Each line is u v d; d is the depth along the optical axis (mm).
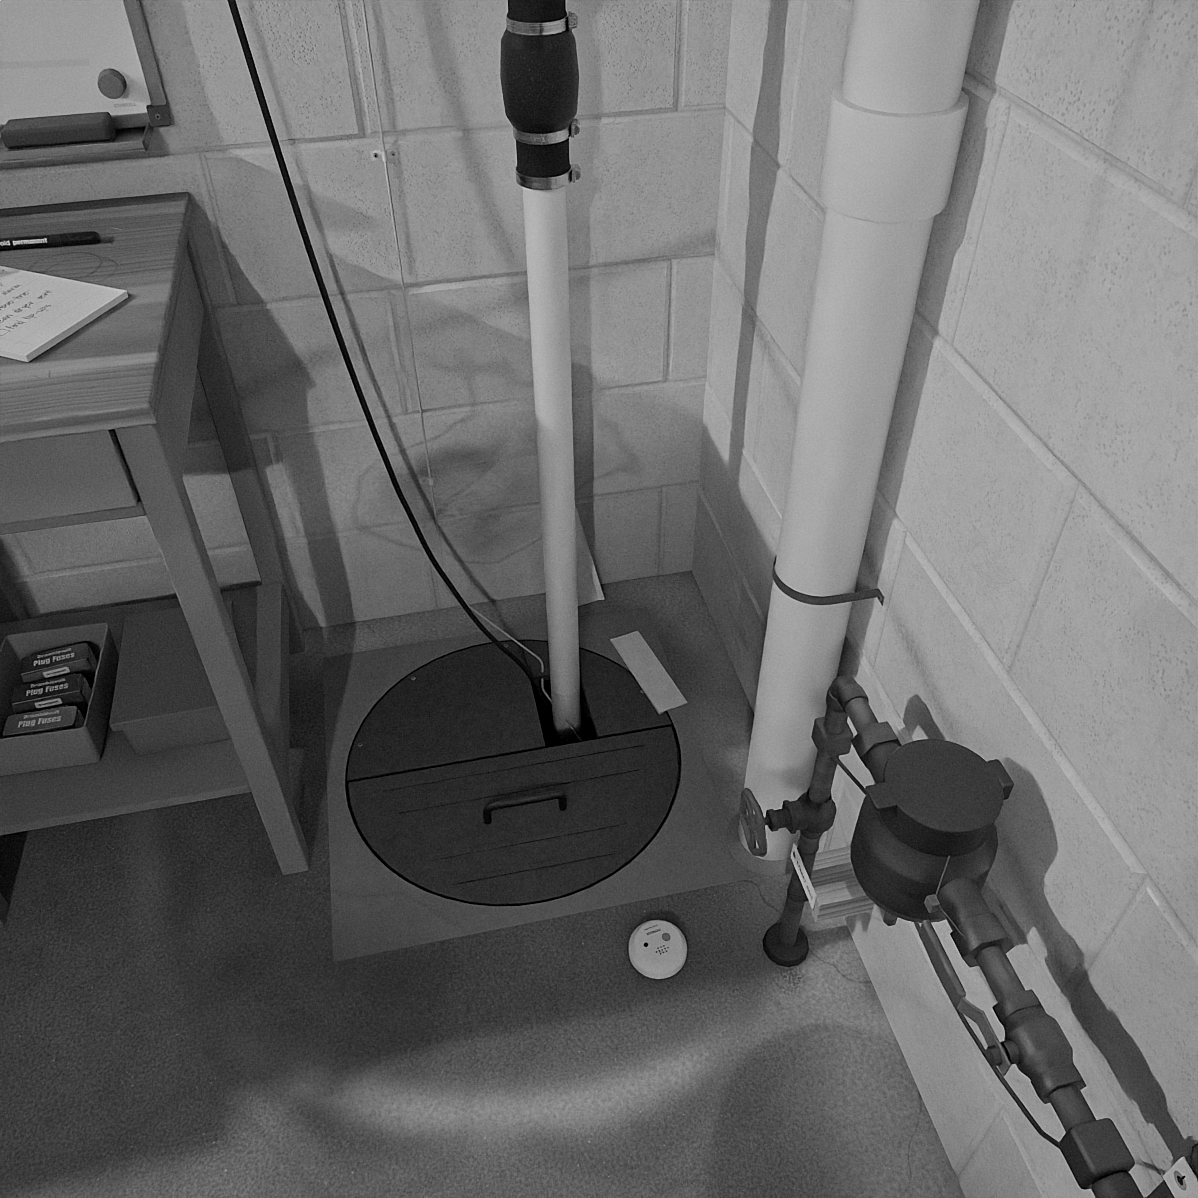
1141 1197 669
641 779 1557
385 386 1520
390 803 1530
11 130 1141
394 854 1465
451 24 1226
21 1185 1151
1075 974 849
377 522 1678
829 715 1040
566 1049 1257
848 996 1303
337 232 1358
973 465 883
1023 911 913
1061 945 860
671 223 1447
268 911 1399
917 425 969
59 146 1160
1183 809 690
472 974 1330
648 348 1571
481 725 1637
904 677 1080
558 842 1477
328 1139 1184
